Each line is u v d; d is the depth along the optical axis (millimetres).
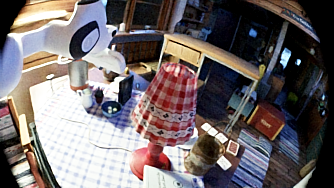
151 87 358
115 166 513
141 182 484
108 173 479
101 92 759
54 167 408
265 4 1647
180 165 584
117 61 470
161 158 563
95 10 309
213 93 2861
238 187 1252
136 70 1861
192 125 390
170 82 318
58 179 381
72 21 283
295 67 5882
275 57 2383
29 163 557
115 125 685
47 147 463
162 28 2137
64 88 805
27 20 685
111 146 584
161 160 554
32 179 486
